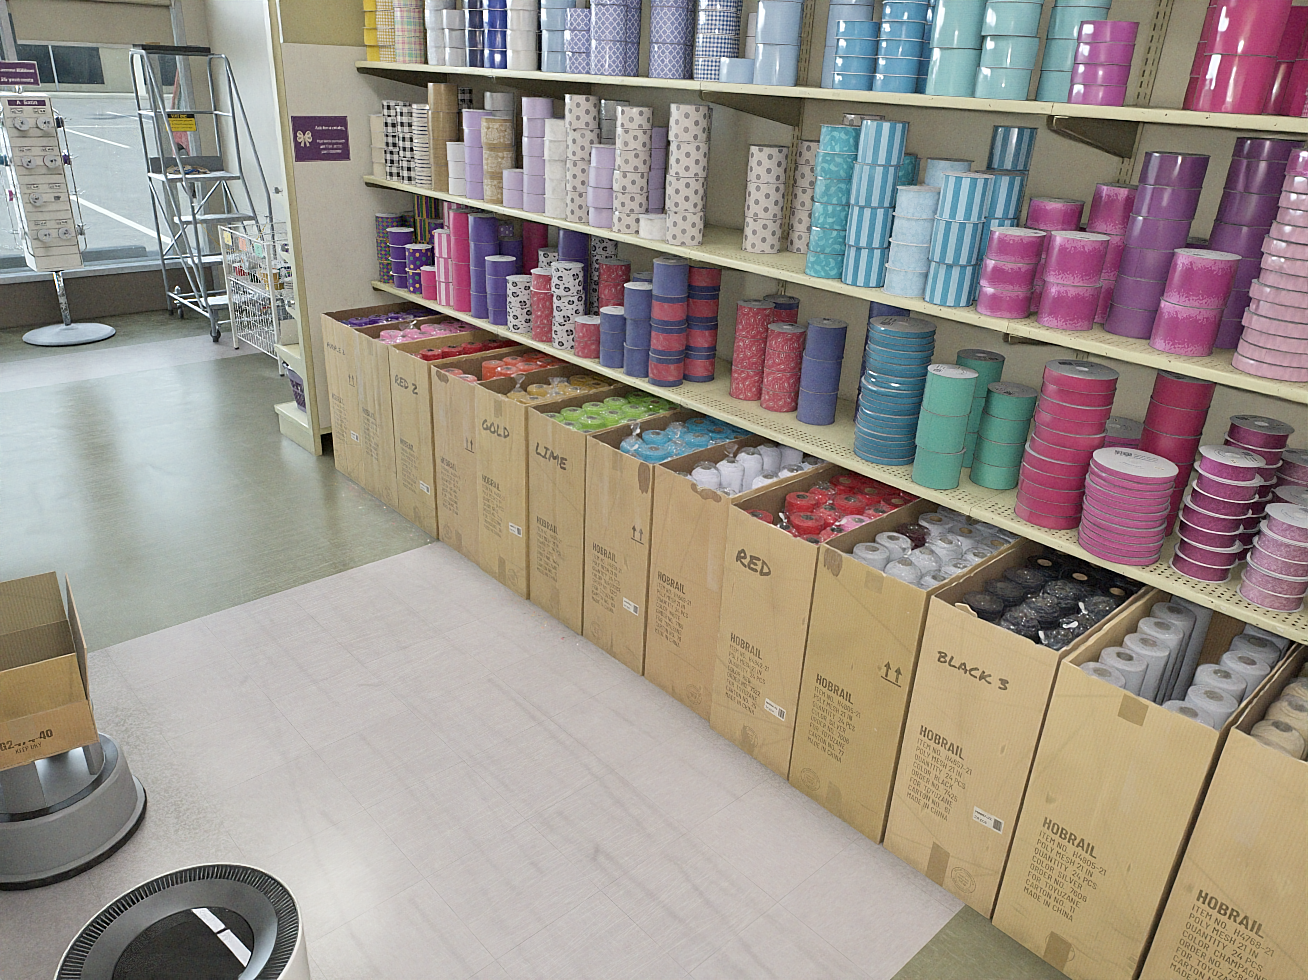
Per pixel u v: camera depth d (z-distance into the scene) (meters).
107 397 5.327
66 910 2.178
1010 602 2.273
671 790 2.633
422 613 3.411
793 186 2.947
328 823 2.462
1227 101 1.833
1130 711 1.867
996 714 2.111
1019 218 2.528
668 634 2.953
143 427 4.936
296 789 2.570
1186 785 1.826
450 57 3.659
